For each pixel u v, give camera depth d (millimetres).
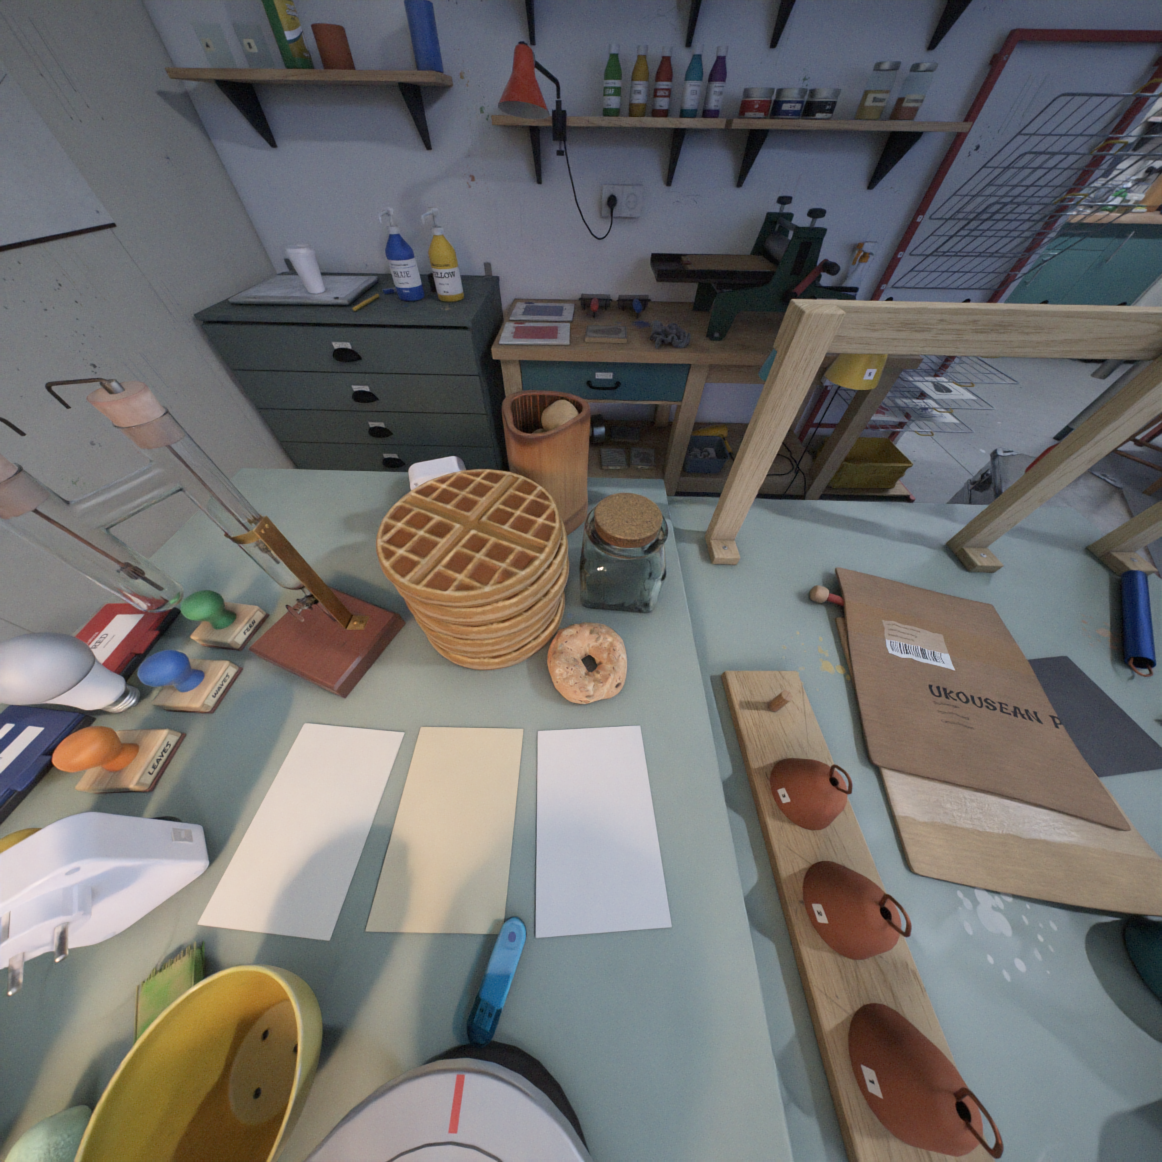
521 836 319
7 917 207
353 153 1331
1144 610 502
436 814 327
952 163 1269
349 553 525
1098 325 369
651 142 1288
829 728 422
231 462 1432
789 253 1178
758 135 1190
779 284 1240
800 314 355
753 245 1489
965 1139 211
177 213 1219
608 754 360
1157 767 397
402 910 287
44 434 935
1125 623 503
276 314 1250
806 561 583
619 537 379
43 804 331
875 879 325
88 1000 258
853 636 483
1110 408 423
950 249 1418
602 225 1457
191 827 302
